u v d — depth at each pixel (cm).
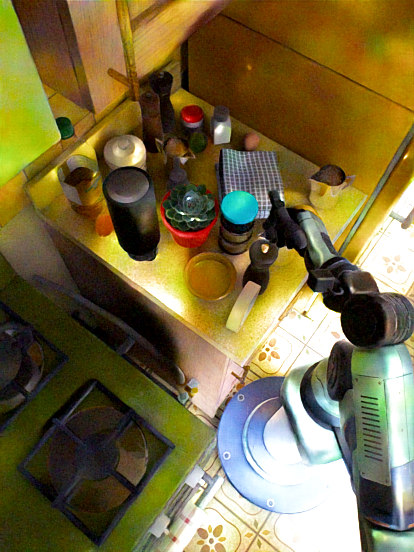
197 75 127.2
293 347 192.6
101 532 85.6
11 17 24.4
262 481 165.3
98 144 115.7
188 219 99.6
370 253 213.7
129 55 50.7
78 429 93.5
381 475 58.6
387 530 57.9
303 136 118.9
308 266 67.9
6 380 91.3
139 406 95.9
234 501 166.3
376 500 59.2
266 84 113.9
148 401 96.4
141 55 59.3
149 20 56.8
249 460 164.8
